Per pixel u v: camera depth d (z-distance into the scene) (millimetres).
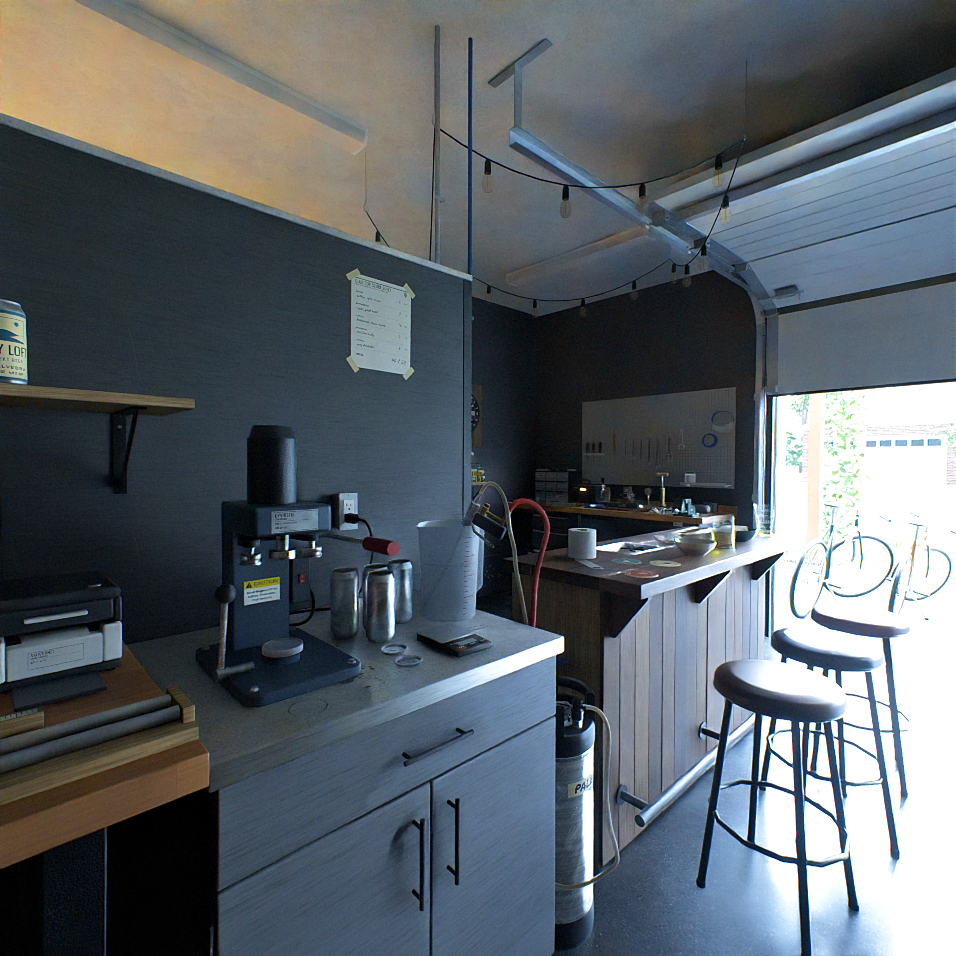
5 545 1055
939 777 2164
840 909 1521
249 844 765
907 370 3217
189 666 1059
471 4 1763
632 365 4648
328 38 1906
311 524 1006
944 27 1871
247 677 950
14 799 581
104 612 924
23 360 963
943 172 2290
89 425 1141
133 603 1204
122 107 2290
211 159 2664
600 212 3189
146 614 1222
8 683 843
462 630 1211
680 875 1633
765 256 3206
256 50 1965
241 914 760
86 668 909
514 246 3687
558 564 1769
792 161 2177
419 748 972
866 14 1812
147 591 1222
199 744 693
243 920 762
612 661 1662
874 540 4857
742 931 1445
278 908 797
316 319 1489
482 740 1084
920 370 3174
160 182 1223
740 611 2379
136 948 1125
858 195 2474
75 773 616
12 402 975
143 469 1211
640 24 1841
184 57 1915
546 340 5355
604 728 1639
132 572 1201
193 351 1276
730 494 4053
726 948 1394
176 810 884
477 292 4677
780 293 3466
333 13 1802
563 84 2125
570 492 4968
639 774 1788
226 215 1321
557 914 1377
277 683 925
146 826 1052
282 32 1883
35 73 2104
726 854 1722
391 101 2227
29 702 795
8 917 1076
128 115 2341
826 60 2010
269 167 2728
